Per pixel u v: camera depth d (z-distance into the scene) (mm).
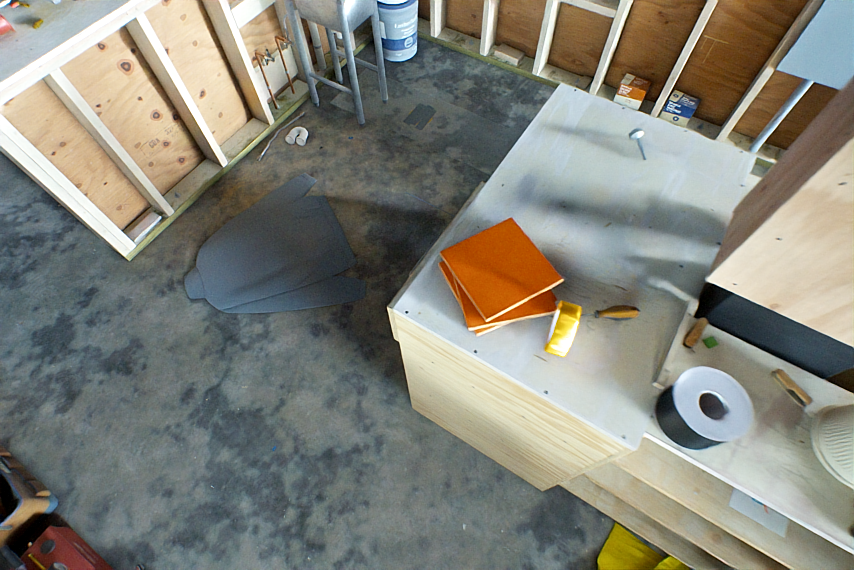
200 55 2259
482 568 1645
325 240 2331
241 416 1922
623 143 1251
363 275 2236
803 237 748
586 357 962
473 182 2503
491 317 968
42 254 2334
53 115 1842
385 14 2731
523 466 1522
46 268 2293
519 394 1000
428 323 1006
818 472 879
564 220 1131
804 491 864
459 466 1810
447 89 2867
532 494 1757
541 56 2742
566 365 954
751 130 2541
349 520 1727
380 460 1827
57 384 2004
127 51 1965
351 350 2052
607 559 1649
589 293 1033
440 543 1685
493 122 2720
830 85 2061
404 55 2978
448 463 1816
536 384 936
